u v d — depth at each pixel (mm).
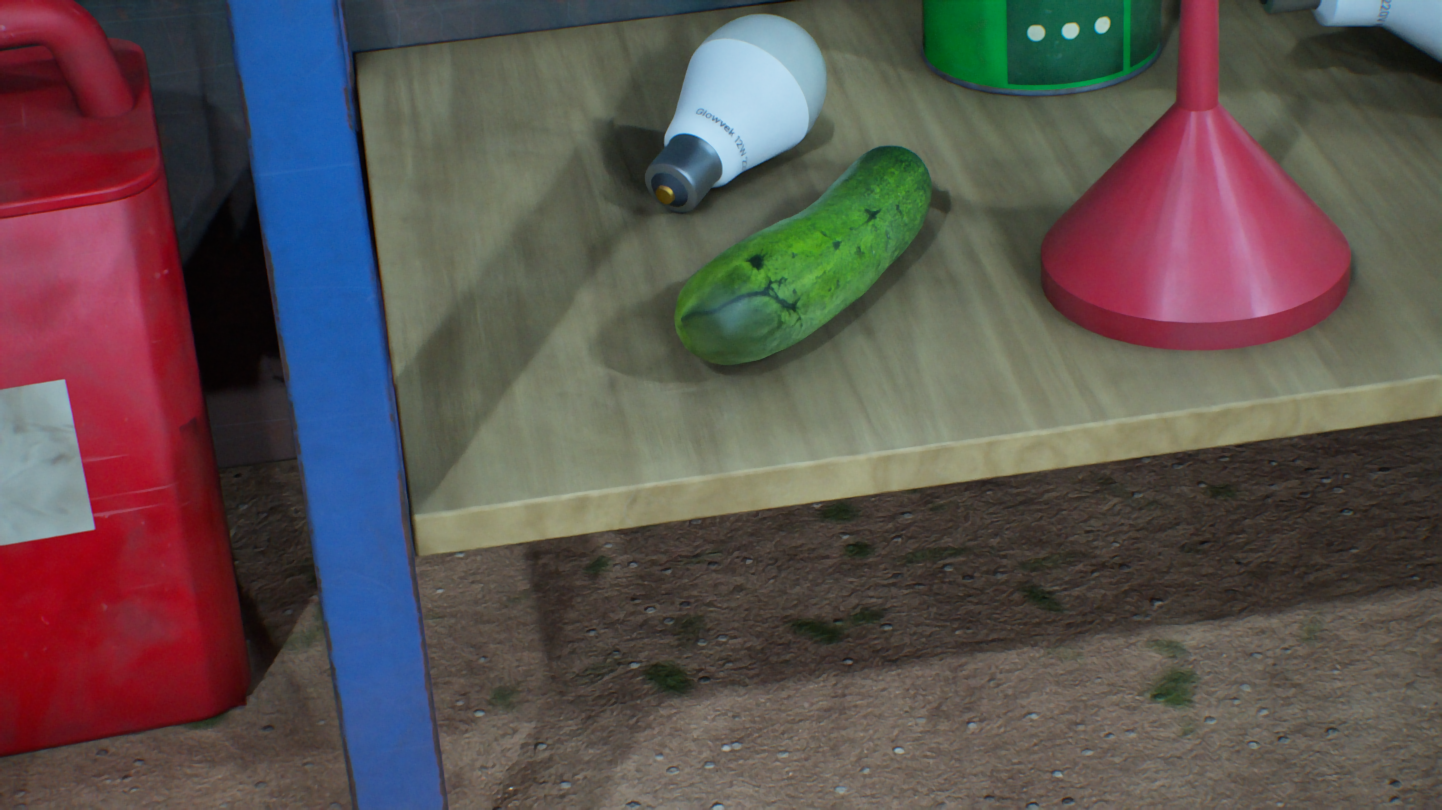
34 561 1257
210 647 1301
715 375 1097
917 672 1318
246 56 921
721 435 1058
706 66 1231
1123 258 1098
